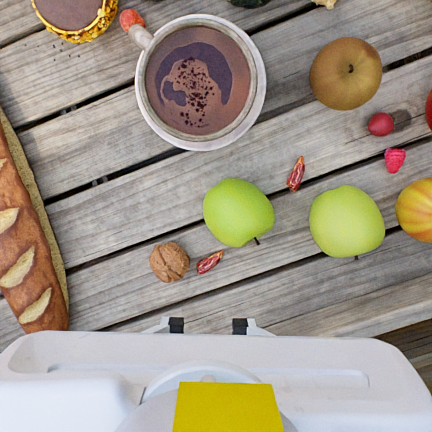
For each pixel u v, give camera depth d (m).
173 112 0.356
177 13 0.405
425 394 0.172
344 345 0.214
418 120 0.420
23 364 0.183
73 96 0.428
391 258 0.455
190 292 0.474
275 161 0.435
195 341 0.215
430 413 0.161
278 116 0.425
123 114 0.430
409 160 0.430
